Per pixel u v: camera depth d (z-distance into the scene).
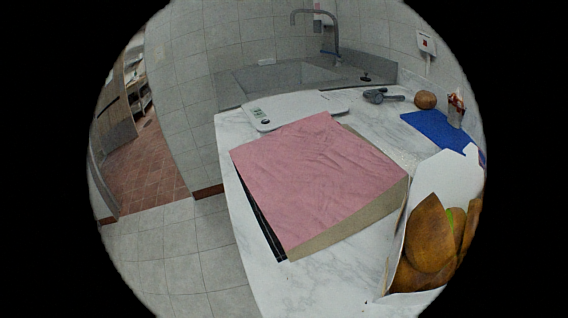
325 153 0.320
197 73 0.939
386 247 0.187
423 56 0.474
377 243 0.193
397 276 0.109
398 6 0.402
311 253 0.192
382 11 0.523
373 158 0.302
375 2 0.514
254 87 1.016
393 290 0.106
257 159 0.320
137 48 3.347
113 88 1.759
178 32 0.729
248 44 0.949
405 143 0.338
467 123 0.371
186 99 1.002
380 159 0.298
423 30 0.380
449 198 0.142
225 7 0.744
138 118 3.348
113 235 1.075
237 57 0.975
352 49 0.830
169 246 1.113
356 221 0.217
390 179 0.262
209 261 1.051
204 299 0.837
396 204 0.228
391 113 0.442
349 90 0.575
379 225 0.212
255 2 0.783
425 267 0.074
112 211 1.160
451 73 0.371
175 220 1.298
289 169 0.296
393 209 0.223
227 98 0.583
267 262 0.190
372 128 0.385
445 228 0.068
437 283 0.083
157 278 0.887
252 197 0.259
